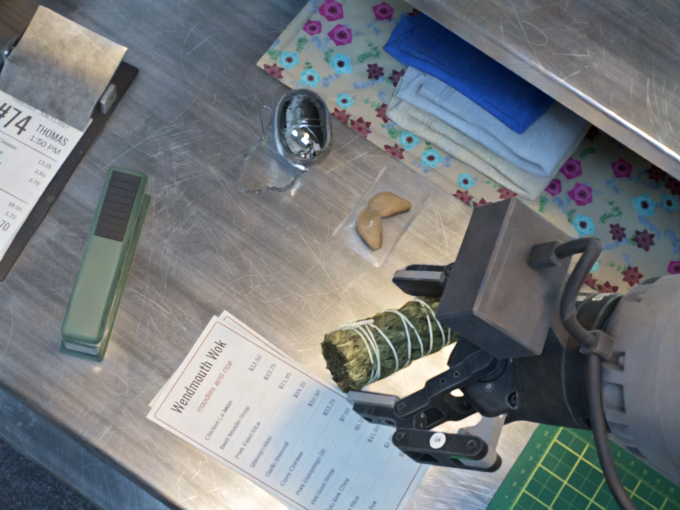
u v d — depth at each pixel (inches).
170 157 40.99
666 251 42.15
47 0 42.36
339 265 40.47
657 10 35.25
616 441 39.66
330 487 37.86
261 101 42.12
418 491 38.28
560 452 39.17
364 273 40.49
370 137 42.16
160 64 42.10
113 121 41.16
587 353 23.79
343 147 41.93
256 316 39.51
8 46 40.38
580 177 42.68
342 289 40.20
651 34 34.95
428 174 41.97
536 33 34.47
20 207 39.30
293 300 39.86
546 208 42.11
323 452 38.20
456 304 23.09
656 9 35.26
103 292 37.16
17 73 40.30
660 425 23.11
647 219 42.47
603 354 23.65
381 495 37.98
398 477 38.24
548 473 38.89
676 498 39.16
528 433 39.37
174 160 40.97
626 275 41.65
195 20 42.84
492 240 23.24
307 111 40.05
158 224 40.14
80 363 38.27
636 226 42.32
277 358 39.03
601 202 42.46
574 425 25.58
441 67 42.08
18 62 40.30
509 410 26.24
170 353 38.74
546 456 39.07
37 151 40.03
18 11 42.08
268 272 40.07
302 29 43.23
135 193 38.01
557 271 23.75
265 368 38.87
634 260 41.88
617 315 24.09
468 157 41.94
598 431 23.97
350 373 28.56
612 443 39.50
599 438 23.98
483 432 26.43
